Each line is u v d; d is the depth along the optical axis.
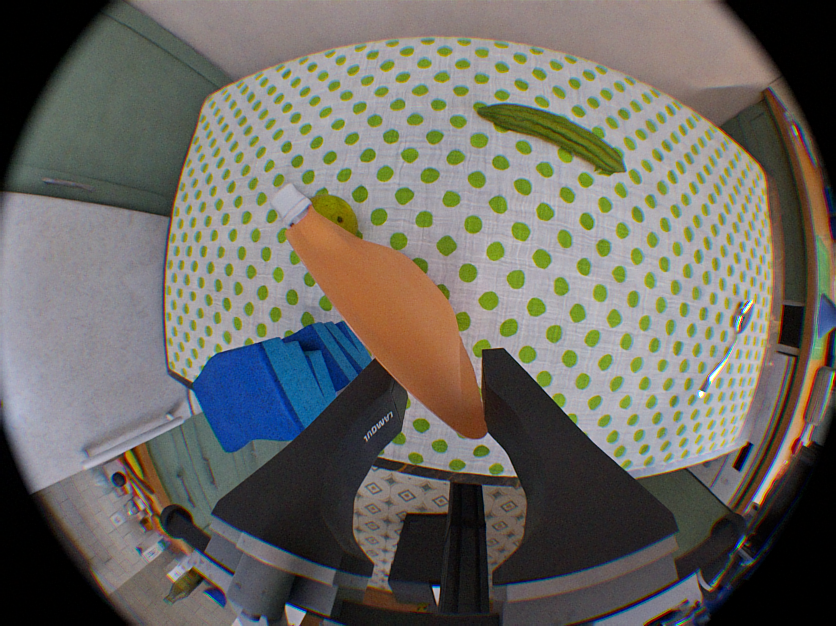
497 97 0.242
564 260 0.247
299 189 0.289
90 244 0.222
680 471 0.429
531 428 0.059
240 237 0.310
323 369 0.202
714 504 0.220
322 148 0.281
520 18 0.325
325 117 0.279
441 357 0.117
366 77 0.265
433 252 0.269
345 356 0.235
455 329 0.183
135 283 0.362
